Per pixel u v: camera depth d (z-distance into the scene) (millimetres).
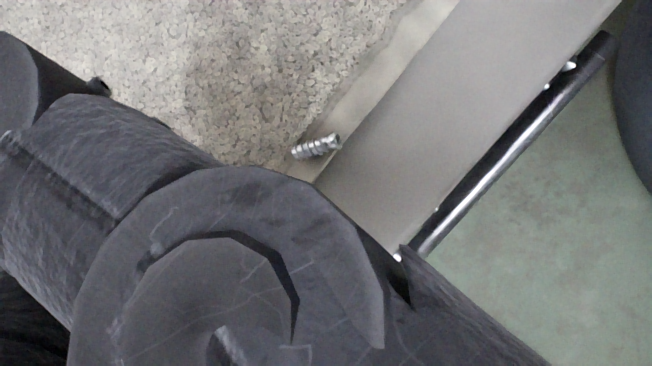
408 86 165
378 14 162
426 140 165
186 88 186
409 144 167
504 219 871
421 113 165
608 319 837
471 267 897
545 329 869
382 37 163
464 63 159
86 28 197
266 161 179
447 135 163
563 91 251
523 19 153
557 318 861
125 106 52
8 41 50
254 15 175
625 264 821
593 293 840
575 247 841
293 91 174
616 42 243
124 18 192
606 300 835
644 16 672
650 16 659
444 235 279
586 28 148
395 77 163
